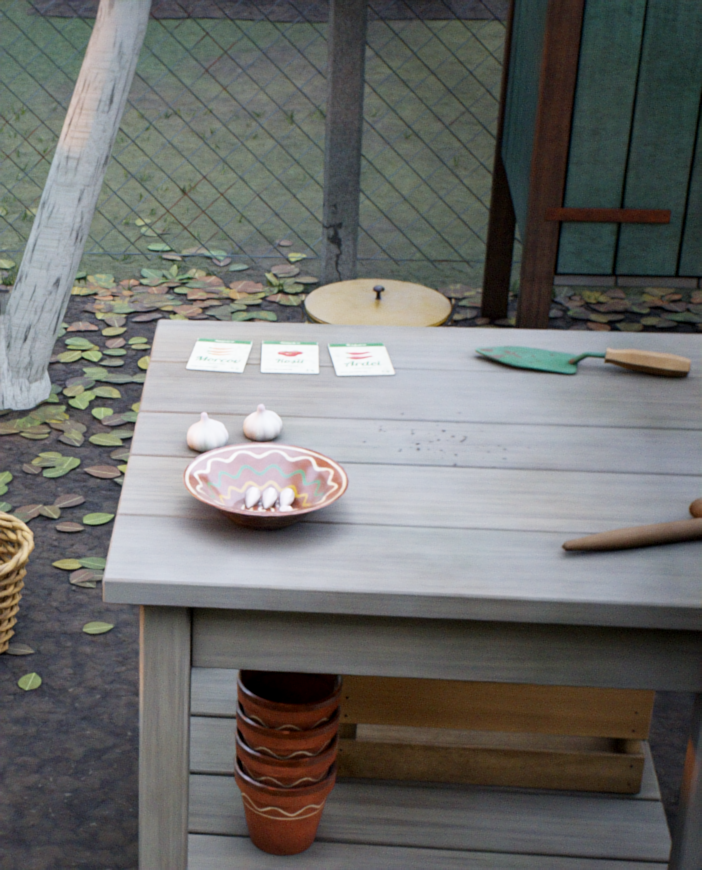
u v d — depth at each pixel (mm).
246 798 2767
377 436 2680
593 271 4082
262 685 2763
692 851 2473
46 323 4515
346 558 2387
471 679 2418
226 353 2934
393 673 2429
